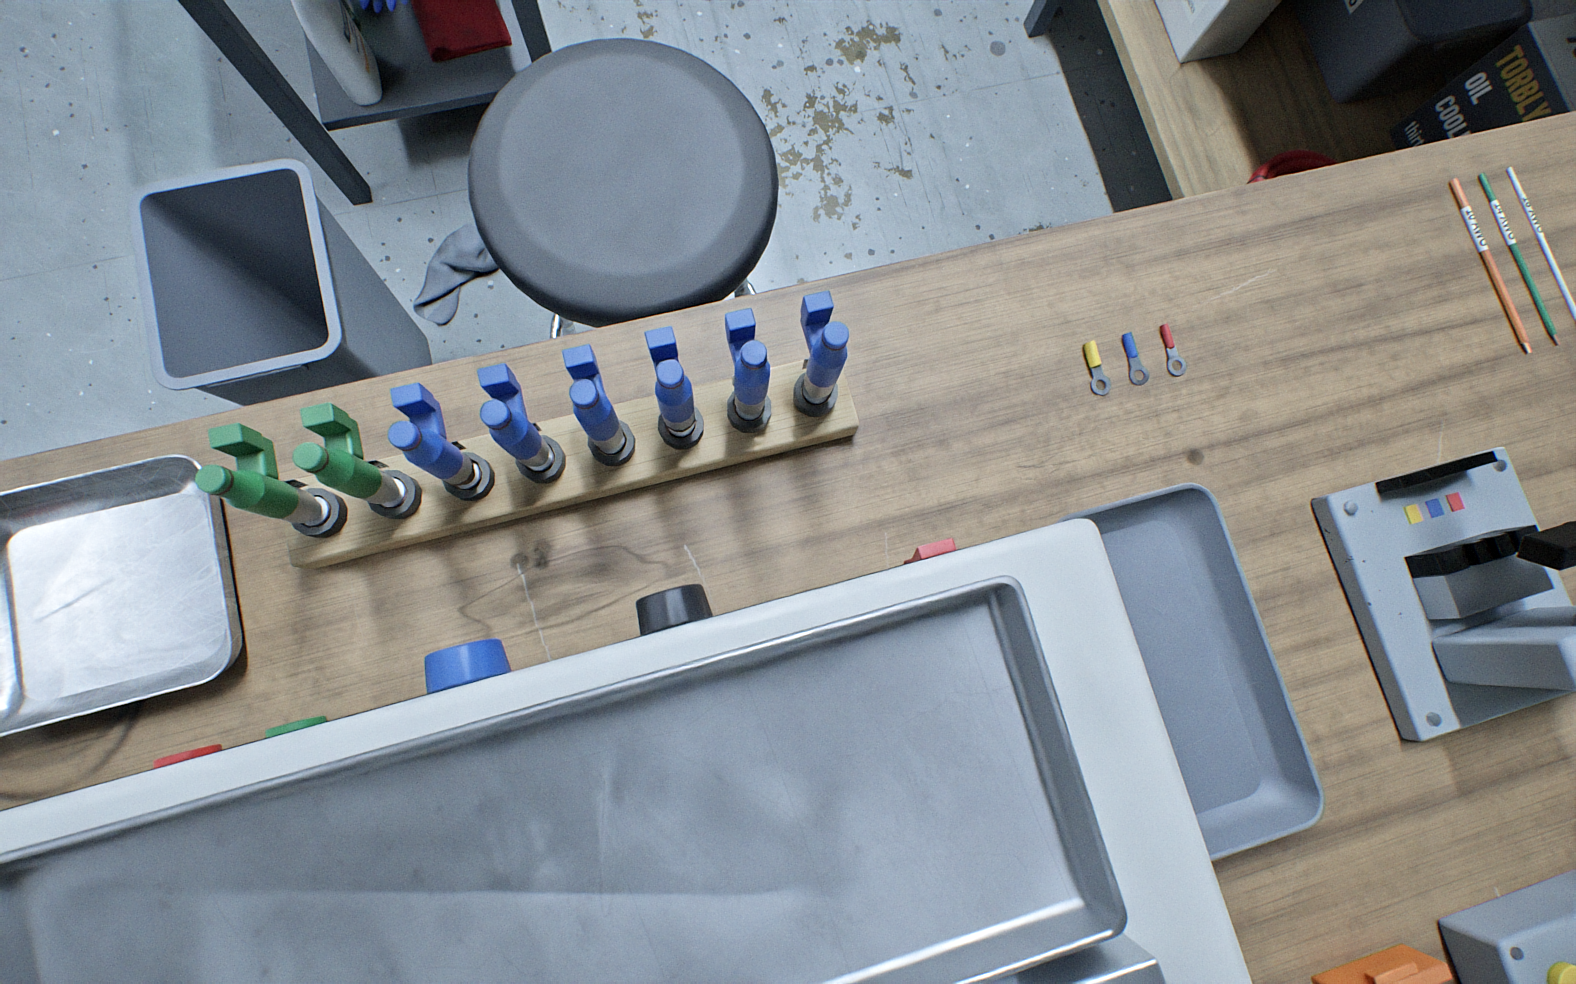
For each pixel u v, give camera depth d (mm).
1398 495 365
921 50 1450
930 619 214
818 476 357
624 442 329
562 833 197
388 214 1311
